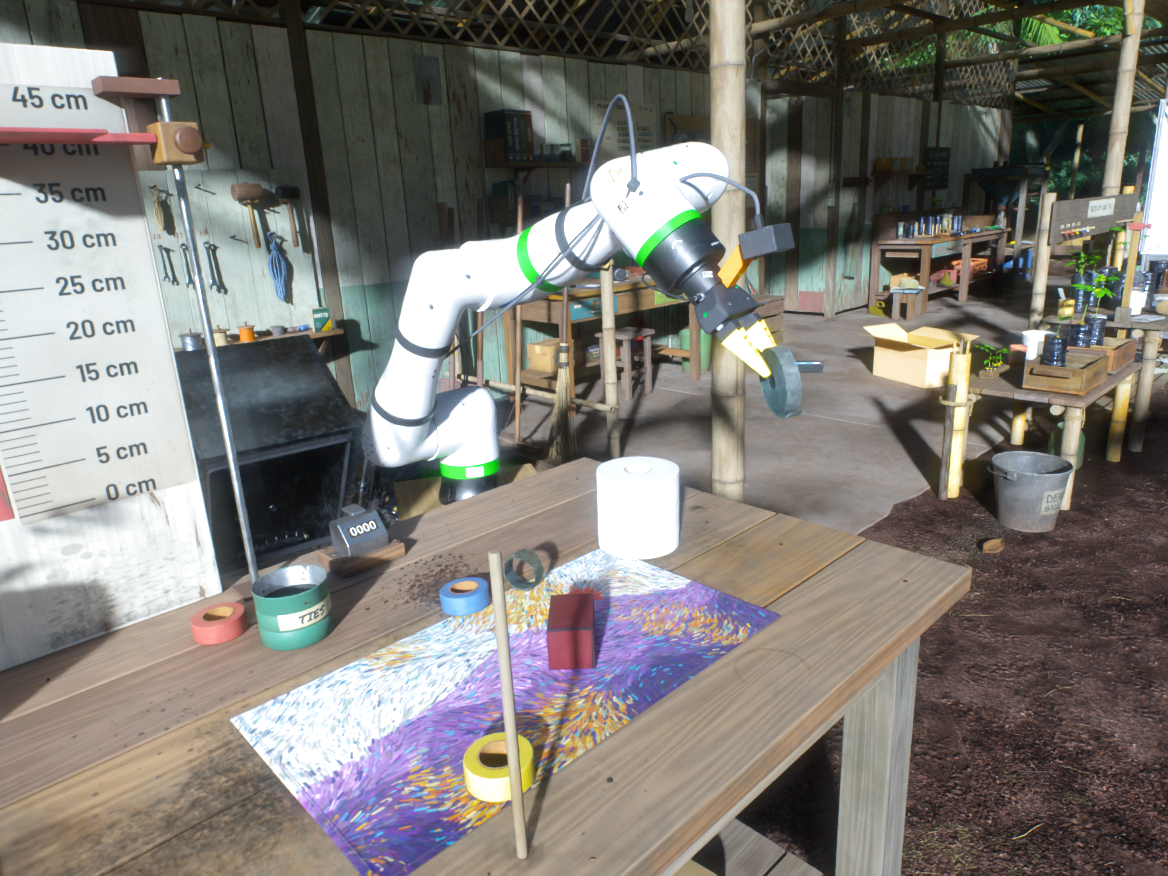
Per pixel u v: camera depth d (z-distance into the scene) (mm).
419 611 983
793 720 746
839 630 894
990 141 10096
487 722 762
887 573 1020
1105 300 4203
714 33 2125
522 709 779
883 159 7995
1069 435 3049
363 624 958
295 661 886
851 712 1055
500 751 699
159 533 986
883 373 5422
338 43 4040
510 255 1377
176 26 3520
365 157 4249
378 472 2833
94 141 833
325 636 930
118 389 925
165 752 744
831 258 7865
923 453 3868
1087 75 11754
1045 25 24400
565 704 783
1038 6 6194
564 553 1128
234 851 622
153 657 907
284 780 696
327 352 4290
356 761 716
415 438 1547
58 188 851
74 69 843
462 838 626
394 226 4440
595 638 884
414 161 4457
